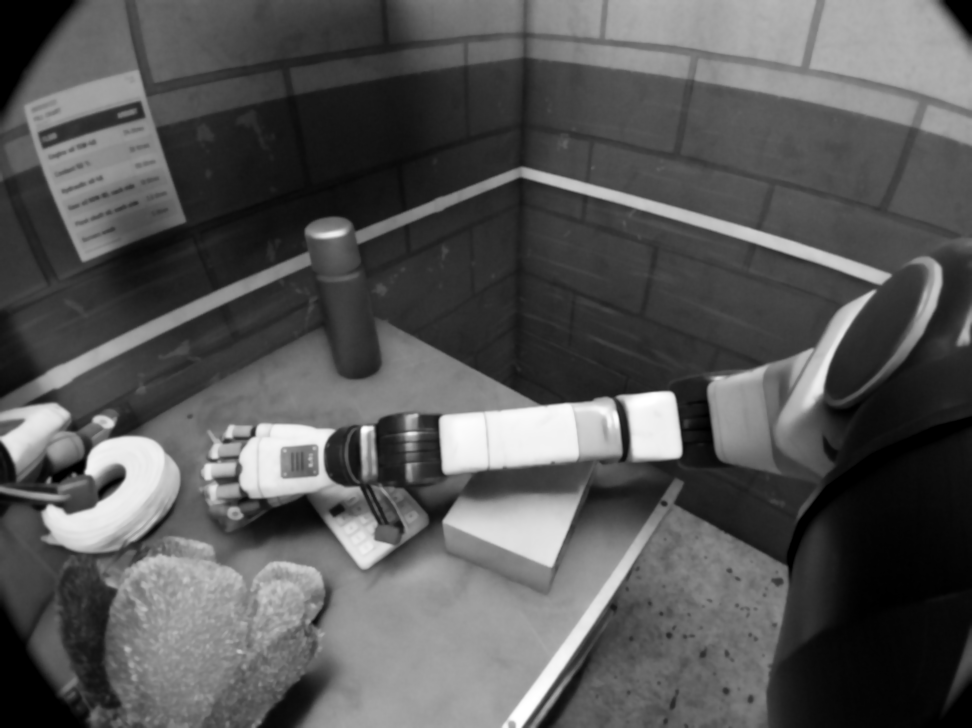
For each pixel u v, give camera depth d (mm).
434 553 577
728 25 801
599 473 673
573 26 974
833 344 225
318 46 710
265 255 792
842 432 162
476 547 540
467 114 1020
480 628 509
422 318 1175
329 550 576
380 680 464
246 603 388
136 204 603
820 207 859
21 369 556
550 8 982
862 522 97
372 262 983
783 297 987
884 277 839
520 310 1504
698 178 979
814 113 789
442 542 588
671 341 1216
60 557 539
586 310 1339
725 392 377
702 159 954
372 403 775
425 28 846
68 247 555
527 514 547
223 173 682
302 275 865
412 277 1091
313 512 617
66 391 616
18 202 486
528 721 511
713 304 1096
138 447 618
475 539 530
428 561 569
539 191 1242
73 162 521
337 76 757
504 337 1524
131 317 656
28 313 542
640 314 1235
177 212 651
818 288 932
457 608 525
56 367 591
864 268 855
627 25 908
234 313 788
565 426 487
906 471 95
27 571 456
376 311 1046
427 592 539
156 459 604
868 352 158
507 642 498
